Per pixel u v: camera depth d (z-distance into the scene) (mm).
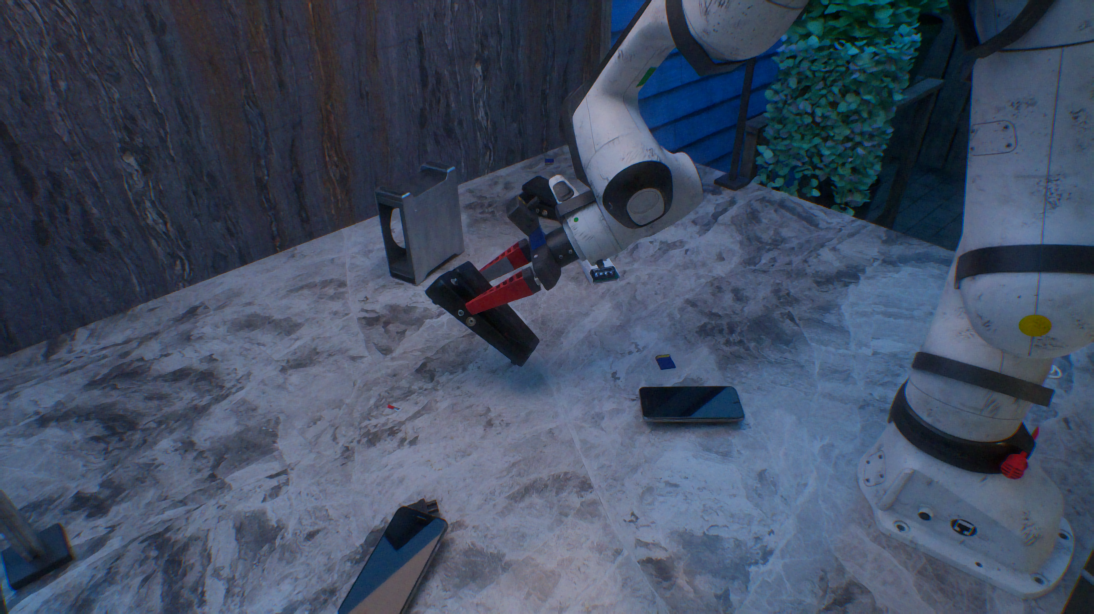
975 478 677
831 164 1891
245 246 1254
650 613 672
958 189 3384
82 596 707
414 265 1162
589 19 1592
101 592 710
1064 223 500
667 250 1266
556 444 866
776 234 1303
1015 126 510
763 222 1345
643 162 745
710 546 734
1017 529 664
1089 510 756
